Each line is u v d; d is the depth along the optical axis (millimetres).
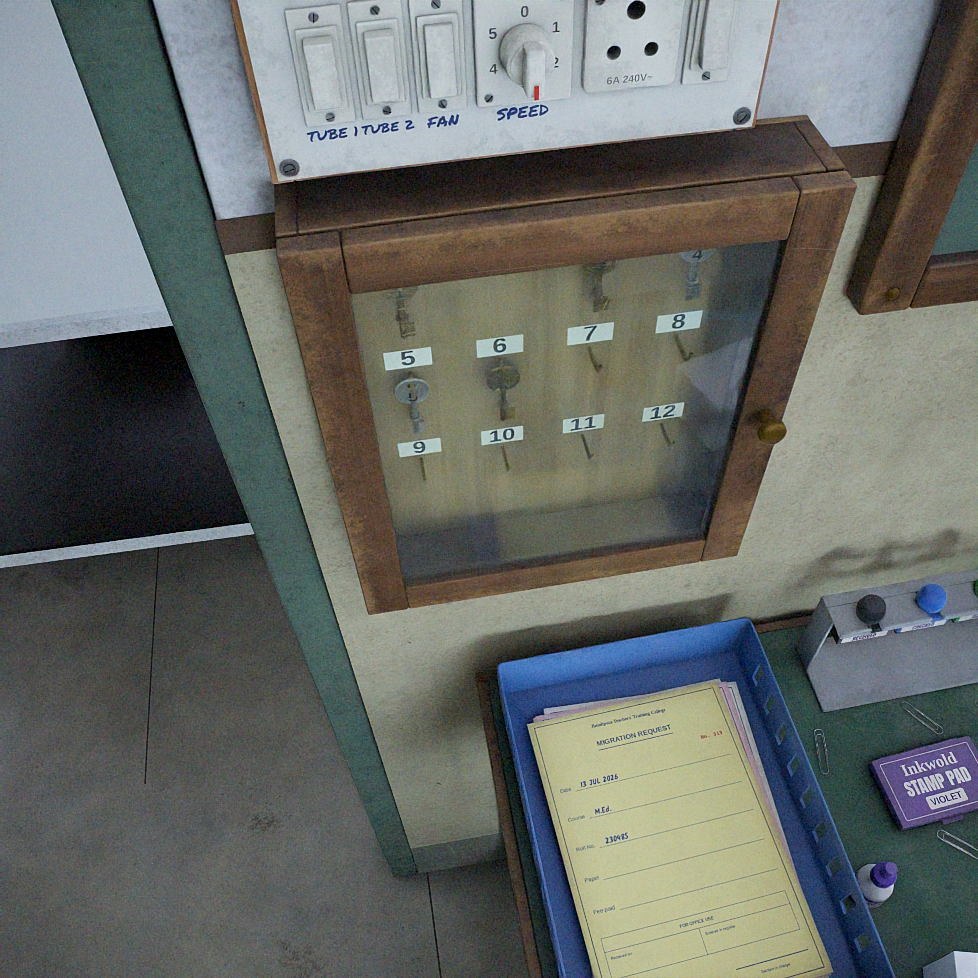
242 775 1725
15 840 1654
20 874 1616
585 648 947
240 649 1893
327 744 1760
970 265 626
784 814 901
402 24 416
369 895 1584
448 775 1263
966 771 909
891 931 833
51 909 1577
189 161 501
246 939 1543
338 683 1001
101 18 434
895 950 822
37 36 1029
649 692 987
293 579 832
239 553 2043
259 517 754
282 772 1727
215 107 480
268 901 1581
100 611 1958
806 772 868
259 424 670
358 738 1121
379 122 454
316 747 1756
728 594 993
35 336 1384
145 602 1969
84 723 1797
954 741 929
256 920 1562
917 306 649
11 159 1141
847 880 808
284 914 1567
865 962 792
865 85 533
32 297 1309
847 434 802
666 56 447
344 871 1611
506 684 973
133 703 1822
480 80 441
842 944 824
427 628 940
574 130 476
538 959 830
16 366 2107
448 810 1374
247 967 1515
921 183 562
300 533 781
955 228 612
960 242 623
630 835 880
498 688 1000
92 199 1204
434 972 1504
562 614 964
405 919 1558
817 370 728
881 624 908
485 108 458
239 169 510
